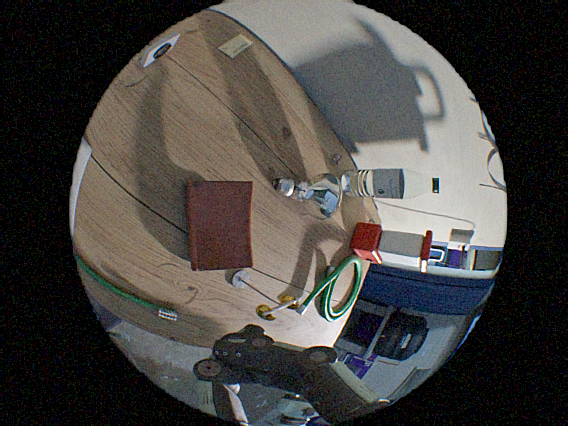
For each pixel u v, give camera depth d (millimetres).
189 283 206
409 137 330
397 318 2134
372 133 383
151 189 169
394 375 1872
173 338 179
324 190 282
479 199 298
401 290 1502
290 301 202
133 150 145
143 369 486
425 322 1821
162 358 720
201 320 215
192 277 209
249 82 239
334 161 405
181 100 175
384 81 246
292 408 181
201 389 55
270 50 276
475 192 297
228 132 230
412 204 528
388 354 1821
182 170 194
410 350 1573
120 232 141
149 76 128
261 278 289
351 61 241
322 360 79
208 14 128
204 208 197
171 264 190
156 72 133
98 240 115
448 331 1694
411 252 367
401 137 344
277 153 292
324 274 413
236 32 195
